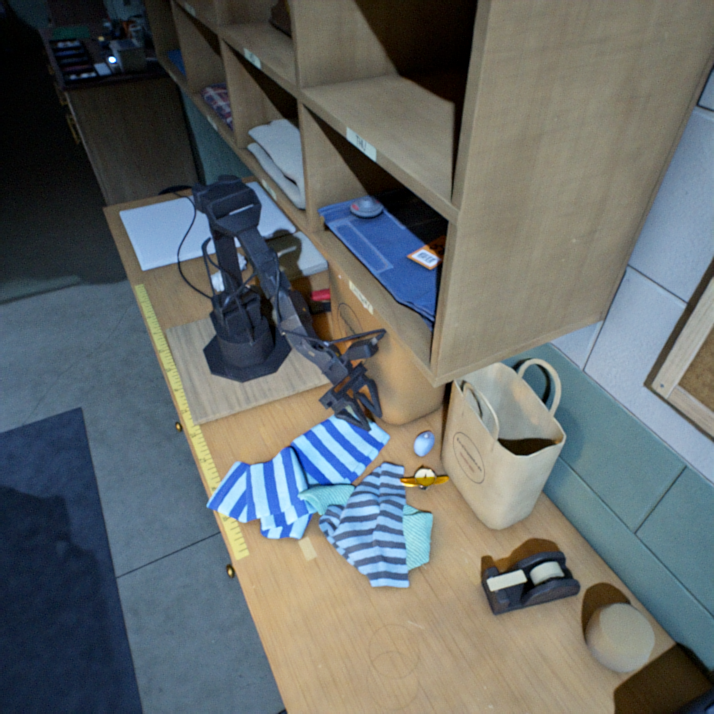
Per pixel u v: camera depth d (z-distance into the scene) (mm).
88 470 2146
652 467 793
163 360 1322
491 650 858
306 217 945
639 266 697
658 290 683
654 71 506
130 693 1590
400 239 807
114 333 2742
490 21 393
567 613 900
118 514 2012
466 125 454
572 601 915
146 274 1580
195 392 1226
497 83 431
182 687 1606
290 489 1022
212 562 1884
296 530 982
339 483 1063
